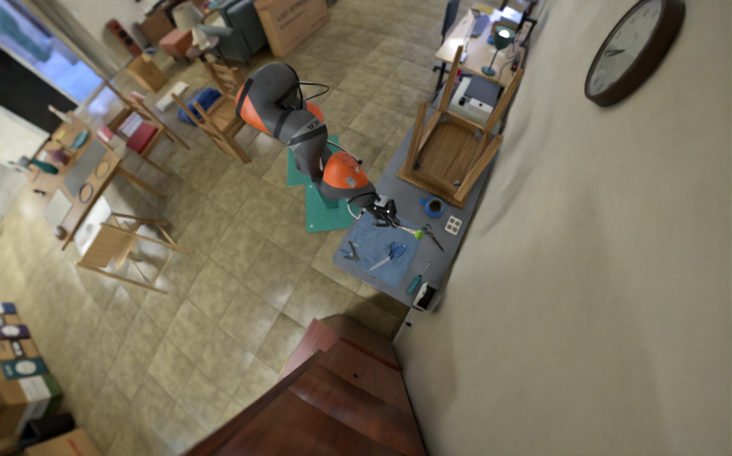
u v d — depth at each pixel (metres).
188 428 1.509
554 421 0.210
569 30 0.803
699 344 0.112
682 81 0.200
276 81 0.647
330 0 3.424
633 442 0.120
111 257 1.341
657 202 0.208
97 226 1.343
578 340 0.250
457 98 1.649
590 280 0.282
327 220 2.082
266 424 0.264
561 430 0.193
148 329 1.791
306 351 1.009
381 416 0.466
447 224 1.282
